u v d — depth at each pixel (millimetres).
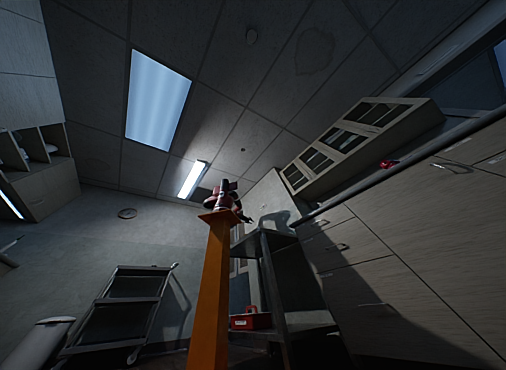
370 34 1321
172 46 1296
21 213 1597
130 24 1182
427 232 567
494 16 1142
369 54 1431
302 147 2208
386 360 555
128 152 2071
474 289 440
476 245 469
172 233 2474
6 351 1107
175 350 1475
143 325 1519
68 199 2072
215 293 597
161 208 2774
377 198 760
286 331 638
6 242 1542
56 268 1557
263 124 1894
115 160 2158
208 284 635
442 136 1082
